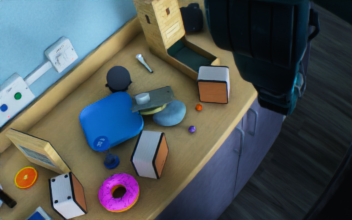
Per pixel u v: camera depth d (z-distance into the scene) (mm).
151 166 709
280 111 443
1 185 982
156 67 1008
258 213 1218
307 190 1103
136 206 732
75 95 1102
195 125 797
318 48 1534
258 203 1252
